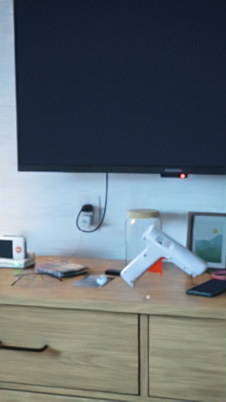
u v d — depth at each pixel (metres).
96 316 1.781
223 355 1.704
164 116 2.037
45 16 2.097
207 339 1.710
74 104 2.106
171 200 2.202
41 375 1.843
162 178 2.201
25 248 2.142
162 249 1.870
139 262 1.878
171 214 2.207
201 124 2.011
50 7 2.089
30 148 2.161
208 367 1.718
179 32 1.996
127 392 1.783
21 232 2.353
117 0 2.033
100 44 2.062
